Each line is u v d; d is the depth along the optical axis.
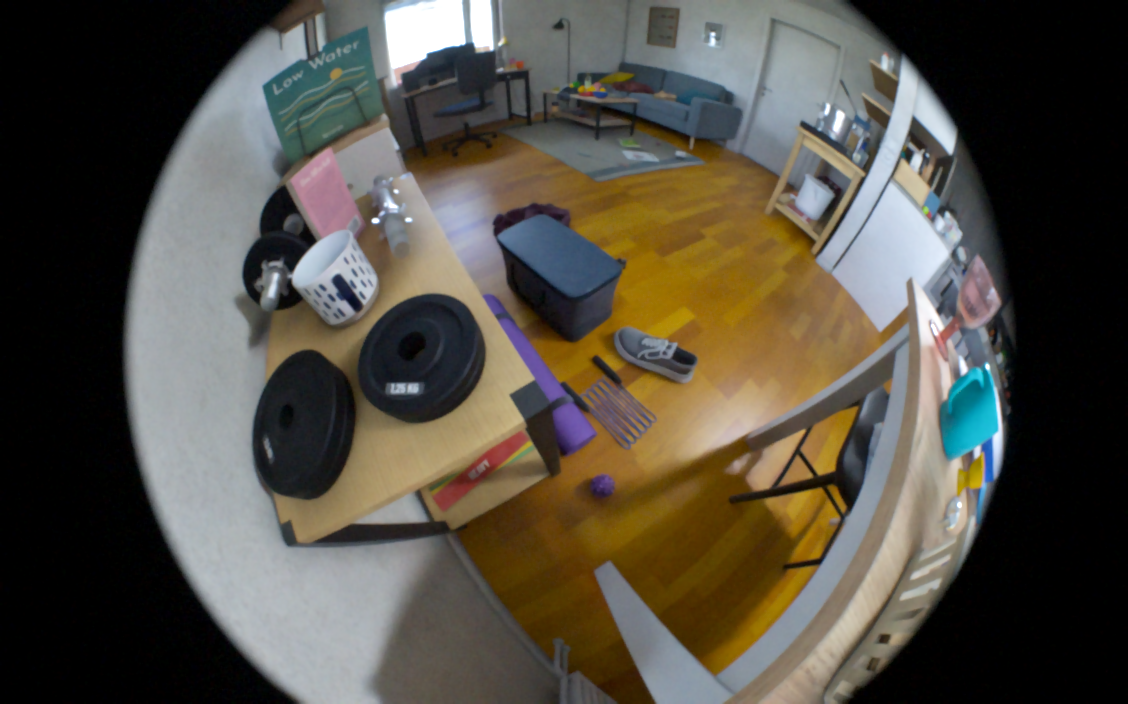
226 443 0.128
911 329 0.172
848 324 1.099
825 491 0.537
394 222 0.314
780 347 1.004
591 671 0.430
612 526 0.693
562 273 0.835
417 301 0.255
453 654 0.250
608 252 1.252
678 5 1.243
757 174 2.090
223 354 0.165
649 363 0.923
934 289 1.282
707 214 1.497
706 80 1.827
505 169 1.758
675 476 0.764
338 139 0.431
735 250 1.322
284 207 0.266
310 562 0.167
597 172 1.707
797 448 0.617
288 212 0.278
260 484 0.162
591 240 1.296
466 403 0.237
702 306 1.100
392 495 0.191
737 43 1.267
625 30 2.074
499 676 0.269
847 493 0.307
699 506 0.711
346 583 0.201
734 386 0.915
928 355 0.129
